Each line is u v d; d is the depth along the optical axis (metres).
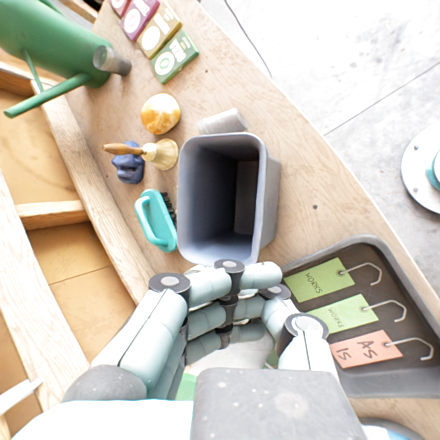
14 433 0.344
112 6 0.532
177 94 0.488
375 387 0.351
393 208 1.022
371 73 0.962
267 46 1.168
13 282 0.368
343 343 0.391
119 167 0.575
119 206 0.643
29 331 0.347
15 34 0.420
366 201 0.348
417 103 0.900
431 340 0.324
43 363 0.336
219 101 0.442
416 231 0.985
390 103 0.950
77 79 0.520
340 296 0.387
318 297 0.407
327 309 0.398
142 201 0.498
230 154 0.381
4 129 0.614
